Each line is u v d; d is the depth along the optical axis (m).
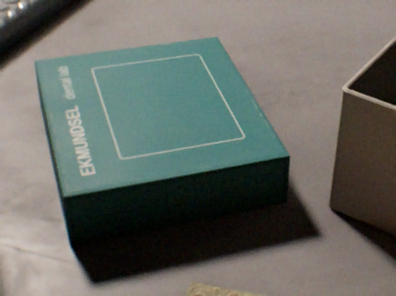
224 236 0.318
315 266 0.307
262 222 0.327
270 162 0.323
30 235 0.309
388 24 0.489
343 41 0.466
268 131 0.338
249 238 0.318
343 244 0.319
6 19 0.428
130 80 0.364
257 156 0.322
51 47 0.435
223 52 0.392
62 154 0.313
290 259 0.310
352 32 0.476
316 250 0.315
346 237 0.323
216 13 0.485
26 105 0.385
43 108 0.349
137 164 0.312
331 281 0.301
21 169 0.343
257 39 0.460
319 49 0.456
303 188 0.348
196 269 0.301
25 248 0.302
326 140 0.380
